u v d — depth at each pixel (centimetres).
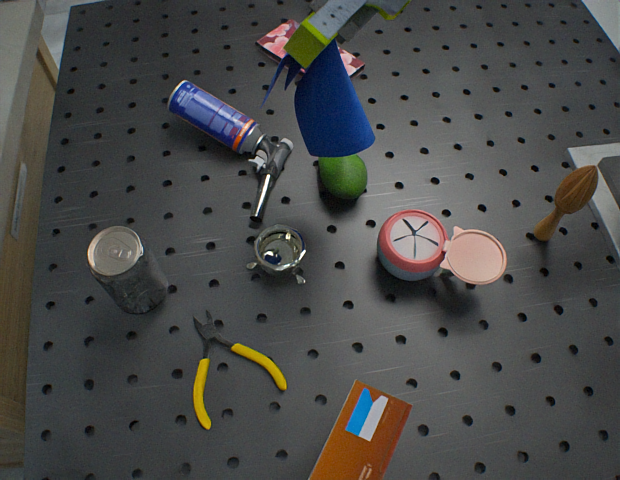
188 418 53.4
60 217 65.6
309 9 86.5
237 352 56.3
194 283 61.2
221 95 76.2
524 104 76.0
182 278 61.5
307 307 59.8
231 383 55.3
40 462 50.6
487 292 60.7
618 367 55.8
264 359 55.6
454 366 56.3
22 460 115.9
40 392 54.3
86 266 62.1
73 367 55.9
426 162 70.2
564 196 55.2
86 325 58.4
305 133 52.3
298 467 51.0
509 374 55.7
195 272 61.9
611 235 63.0
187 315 59.2
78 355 56.6
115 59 80.4
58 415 53.1
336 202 66.9
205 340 56.8
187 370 56.0
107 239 51.1
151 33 83.5
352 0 33.7
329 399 54.5
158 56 80.6
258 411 53.9
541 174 69.4
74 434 52.2
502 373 55.8
